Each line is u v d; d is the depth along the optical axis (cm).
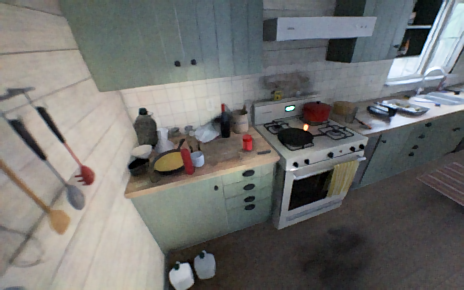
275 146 131.5
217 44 100.2
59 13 72.1
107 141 92.7
